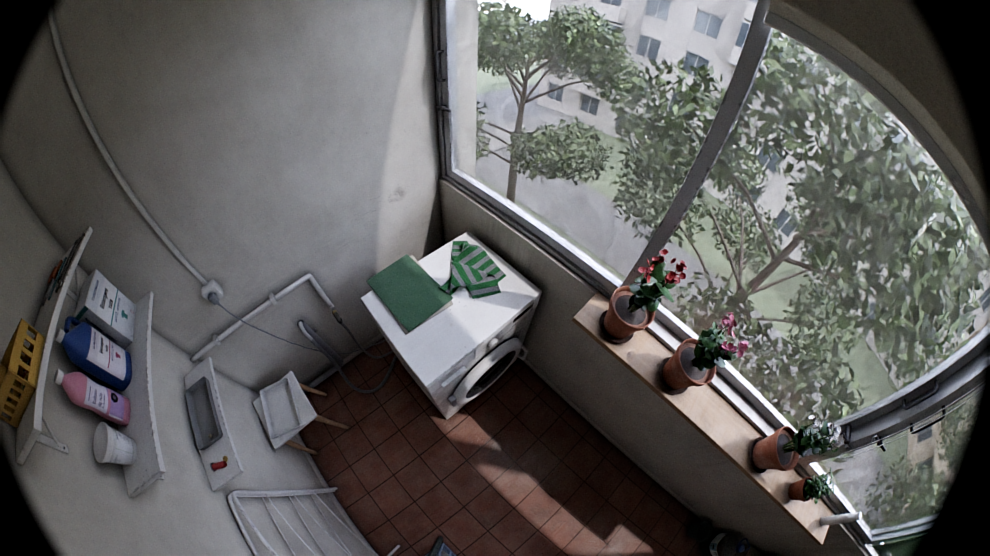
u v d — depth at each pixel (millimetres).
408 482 1316
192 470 451
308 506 910
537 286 1208
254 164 688
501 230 1186
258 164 699
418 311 1049
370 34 671
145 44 205
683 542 991
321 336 1417
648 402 1003
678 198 569
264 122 632
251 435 921
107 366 273
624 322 719
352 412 1544
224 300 849
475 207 1241
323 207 995
